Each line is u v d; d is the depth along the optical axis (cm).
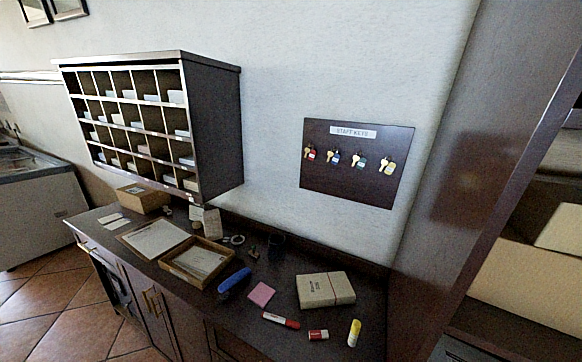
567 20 19.0
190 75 61.7
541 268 30.0
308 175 79.5
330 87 66.7
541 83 20.5
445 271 32.1
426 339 33.7
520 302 32.7
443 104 55.1
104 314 140.7
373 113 63.6
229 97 78.3
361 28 57.6
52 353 118.3
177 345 93.1
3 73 195.0
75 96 95.0
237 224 110.4
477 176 29.0
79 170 195.5
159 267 80.8
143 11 91.9
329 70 65.1
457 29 49.1
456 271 28.7
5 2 148.5
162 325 92.8
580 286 28.5
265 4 67.2
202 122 69.4
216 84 71.4
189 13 81.4
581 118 18.5
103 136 101.4
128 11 96.1
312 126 72.0
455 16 48.5
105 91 87.7
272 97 77.4
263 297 70.1
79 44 123.8
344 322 64.6
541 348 29.0
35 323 132.7
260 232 104.1
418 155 61.9
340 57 62.5
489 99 30.7
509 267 31.9
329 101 68.4
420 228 51.5
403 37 54.1
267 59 73.2
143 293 79.0
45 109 182.6
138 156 87.6
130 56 65.9
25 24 146.1
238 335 59.2
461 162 35.6
